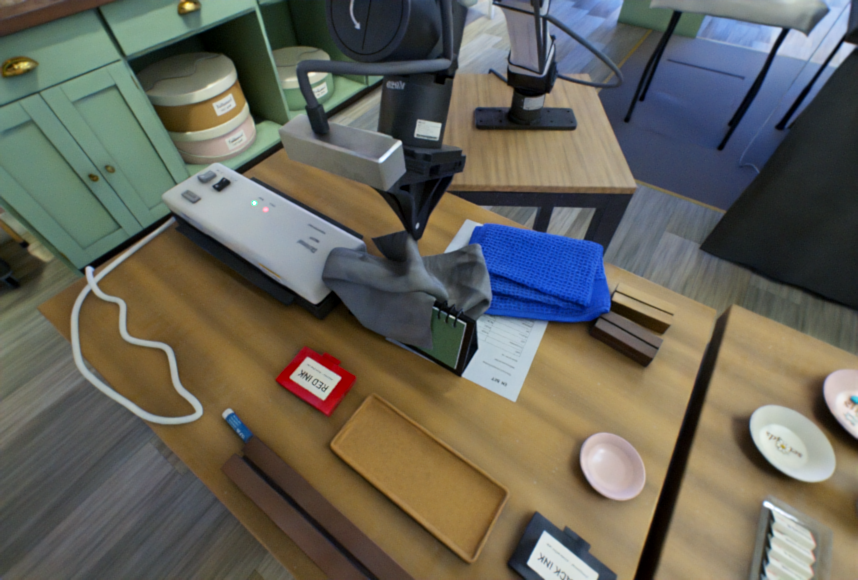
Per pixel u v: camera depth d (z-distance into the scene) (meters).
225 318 0.525
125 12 1.403
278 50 2.475
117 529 1.151
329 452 0.419
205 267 0.580
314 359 0.471
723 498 0.386
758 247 1.599
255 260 0.512
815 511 0.378
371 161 0.253
